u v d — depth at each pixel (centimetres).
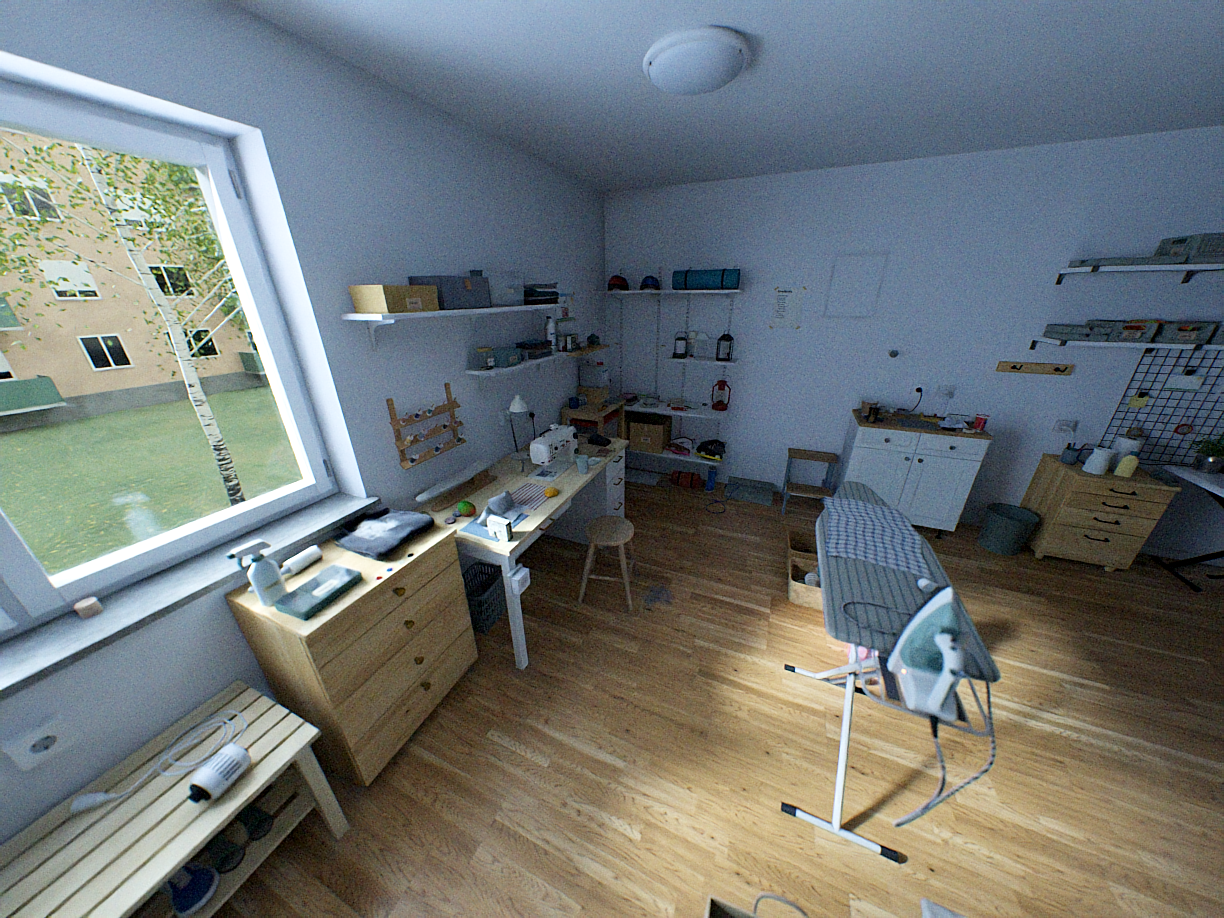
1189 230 216.7
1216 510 252.5
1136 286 231.6
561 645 206.4
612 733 165.1
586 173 274.3
